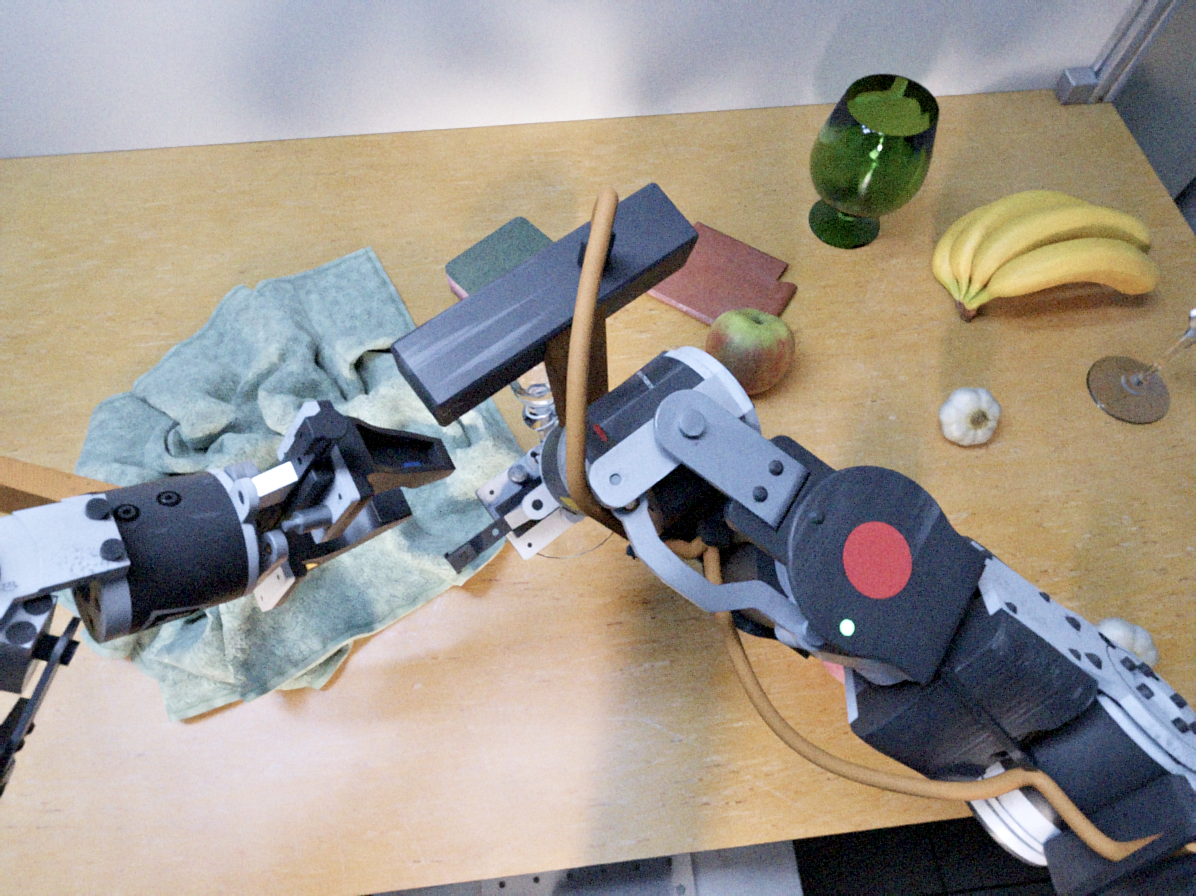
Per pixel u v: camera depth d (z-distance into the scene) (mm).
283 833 481
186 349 644
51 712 514
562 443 323
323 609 535
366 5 665
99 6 640
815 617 241
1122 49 763
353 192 746
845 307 686
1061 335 674
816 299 690
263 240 716
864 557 248
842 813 491
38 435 614
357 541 378
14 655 237
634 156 775
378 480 304
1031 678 255
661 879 757
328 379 599
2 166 758
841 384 647
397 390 578
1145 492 602
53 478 271
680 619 549
